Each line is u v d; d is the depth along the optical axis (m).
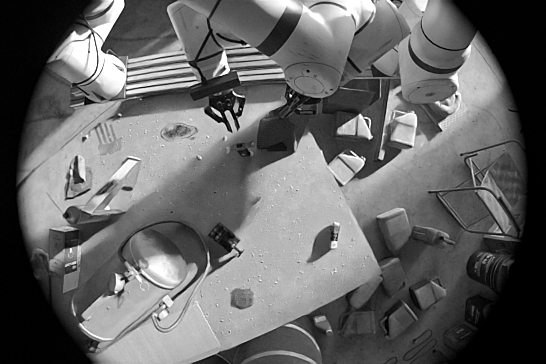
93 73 0.651
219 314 0.793
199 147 0.840
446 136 1.734
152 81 0.852
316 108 0.583
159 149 0.840
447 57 0.459
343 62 0.362
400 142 1.610
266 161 0.835
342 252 0.808
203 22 0.460
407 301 1.635
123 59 0.822
